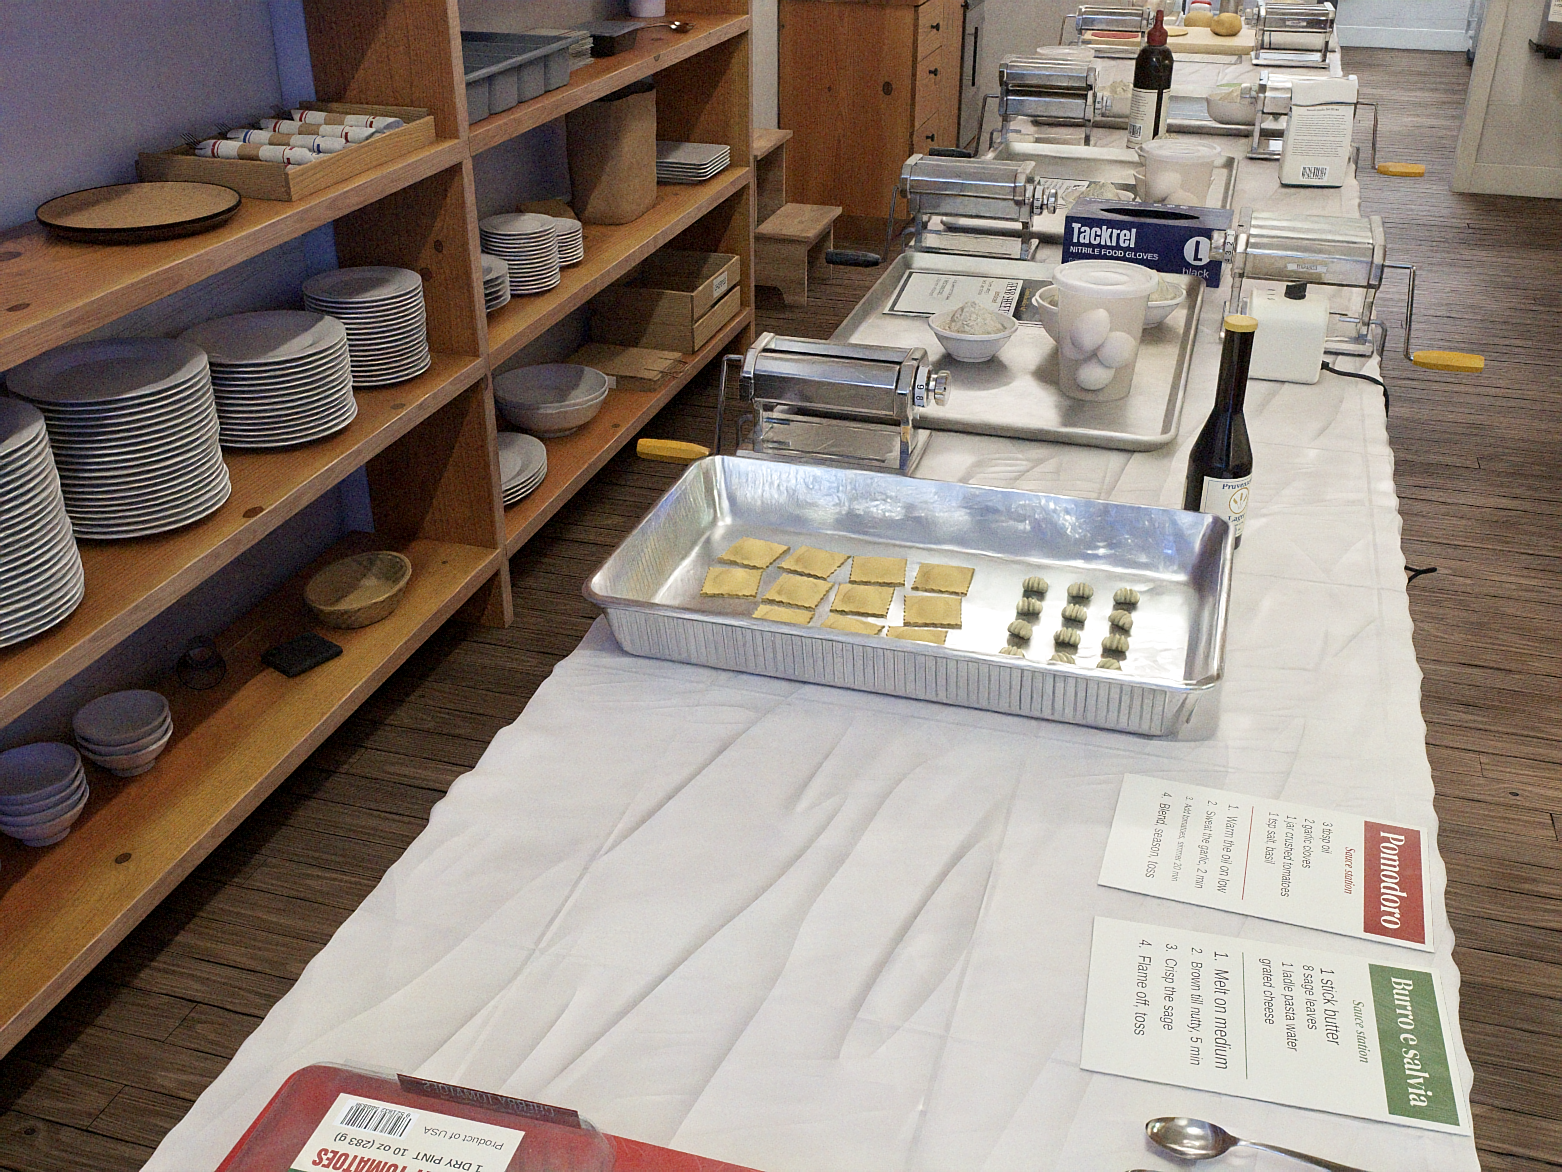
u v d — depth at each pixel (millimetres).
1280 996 957
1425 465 4011
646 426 4233
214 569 2235
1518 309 5187
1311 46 4227
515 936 1007
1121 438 1708
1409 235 6017
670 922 1020
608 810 1129
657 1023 937
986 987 966
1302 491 1636
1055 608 1398
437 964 983
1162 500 1614
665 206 3987
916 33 5510
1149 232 2277
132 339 2332
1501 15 6300
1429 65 9547
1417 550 3571
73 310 1890
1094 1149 852
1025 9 6824
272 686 2671
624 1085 893
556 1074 900
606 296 4196
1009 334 1951
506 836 1101
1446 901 2458
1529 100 6421
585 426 3738
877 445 1702
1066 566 1470
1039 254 2439
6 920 2125
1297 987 964
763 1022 938
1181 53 4186
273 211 2302
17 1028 1968
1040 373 1944
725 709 1251
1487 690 3026
